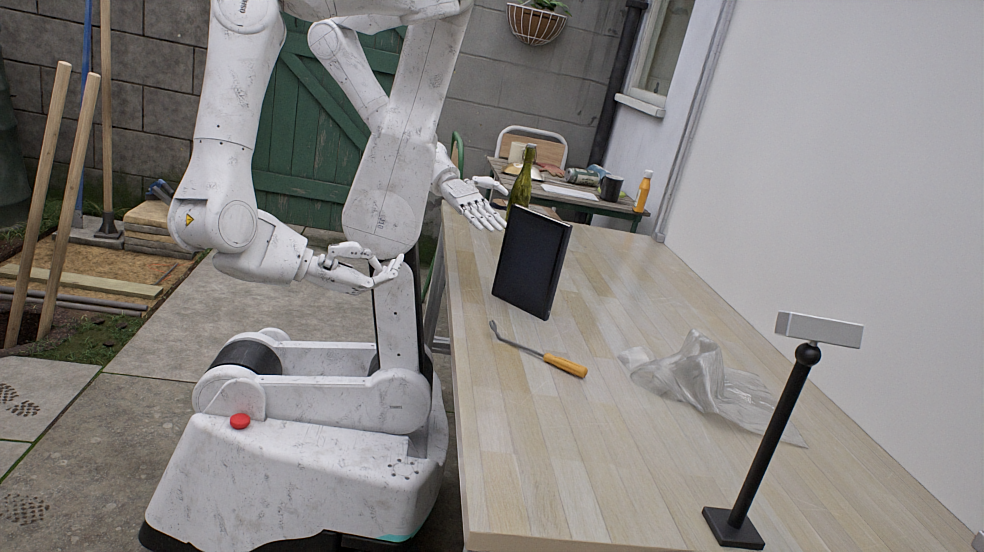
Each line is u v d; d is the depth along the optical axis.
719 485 0.907
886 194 1.194
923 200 1.107
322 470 1.275
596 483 0.852
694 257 1.909
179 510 1.343
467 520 0.749
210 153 0.861
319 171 3.440
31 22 2.893
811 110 1.458
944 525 0.930
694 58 2.436
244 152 0.885
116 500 1.563
